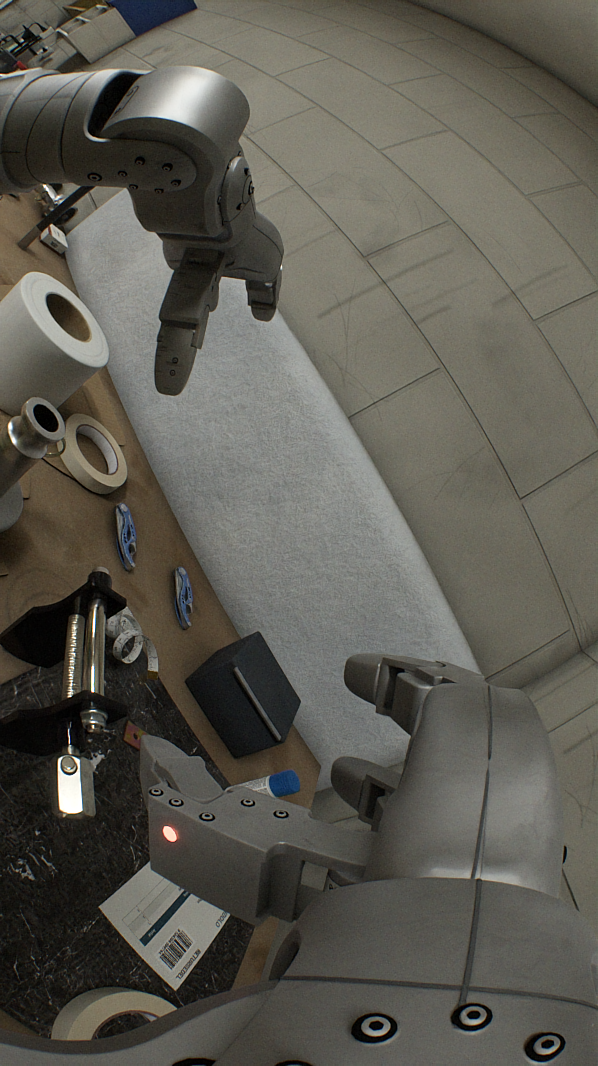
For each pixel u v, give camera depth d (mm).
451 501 613
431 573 611
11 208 491
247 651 470
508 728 75
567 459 570
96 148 87
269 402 605
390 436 623
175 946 189
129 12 477
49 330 318
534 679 601
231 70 607
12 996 61
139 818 265
